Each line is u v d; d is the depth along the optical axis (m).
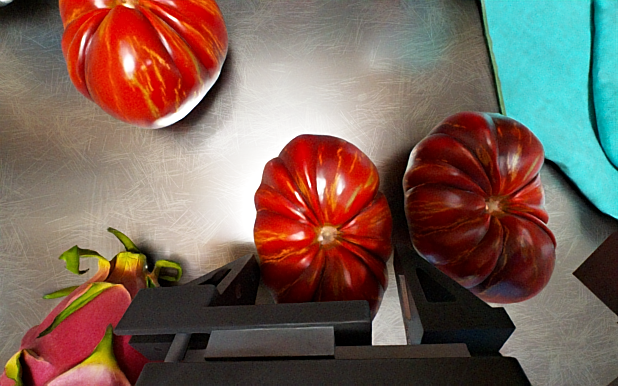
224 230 0.183
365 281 0.121
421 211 0.150
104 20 0.115
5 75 0.174
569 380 0.203
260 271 0.144
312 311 0.080
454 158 0.138
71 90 0.178
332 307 0.080
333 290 0.120
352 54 0.196
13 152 0.173
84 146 0.177
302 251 0.131
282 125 0.189
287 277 0.129
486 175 0.134
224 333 0.081
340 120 0.193
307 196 0.124
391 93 0.198
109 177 0.178
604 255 0.070
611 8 0.201
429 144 0.149
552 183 0.207
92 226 0.176
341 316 0.078
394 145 0.196
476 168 0.134
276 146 0.189
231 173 0.185
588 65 0.210
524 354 0.201
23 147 0.174
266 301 0.184
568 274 0.206
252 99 0.188
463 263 0.139
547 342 0.203
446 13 0.204
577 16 0.211
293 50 0.192
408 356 0.073
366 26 0.198
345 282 0.119
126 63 0.115
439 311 0.099
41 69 0.176
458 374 0.062
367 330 0.079
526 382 0.059
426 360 0.065
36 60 0.176
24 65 0.176
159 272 0.173
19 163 0.173
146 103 0.126
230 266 0.126
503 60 0.204
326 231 0.138
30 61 0.176
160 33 0.121
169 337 0.091
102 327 0.119
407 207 0.161
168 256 0.180
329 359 0.069
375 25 0.198
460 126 0.140
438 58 0.202
